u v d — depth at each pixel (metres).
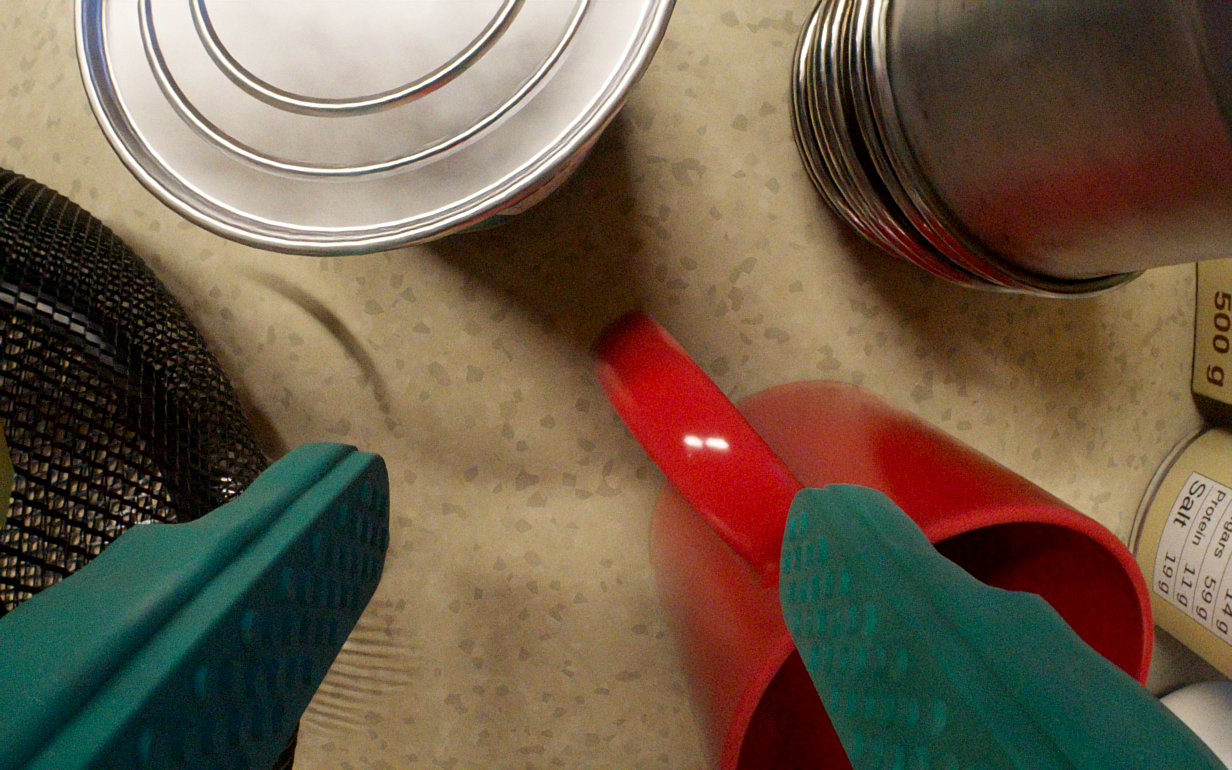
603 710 0.216
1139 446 0.217
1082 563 0.134
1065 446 0.214
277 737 0.058
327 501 0.074
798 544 0.093
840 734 0.069
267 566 0.058
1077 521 0.110
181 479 0.193
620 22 0.087
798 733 0.179
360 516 0.082
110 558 0.052
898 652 0.058
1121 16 0.080
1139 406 0.214
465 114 0.088
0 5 0.168
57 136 0.177
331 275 0.191
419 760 0.215
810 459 0.149
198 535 0.059
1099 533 0.110
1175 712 0.202
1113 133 0.091
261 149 0.086
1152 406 0.215
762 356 0.202
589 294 0.196
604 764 0.219
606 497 0.205
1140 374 0.213
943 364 0.206
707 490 0.118
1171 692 0.237
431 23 0.085
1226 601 0.171
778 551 0.120
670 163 0.193
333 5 0.084
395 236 0.085
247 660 0.053
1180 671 0.236
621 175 0.192
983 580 0.183
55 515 0.077
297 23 0.084
